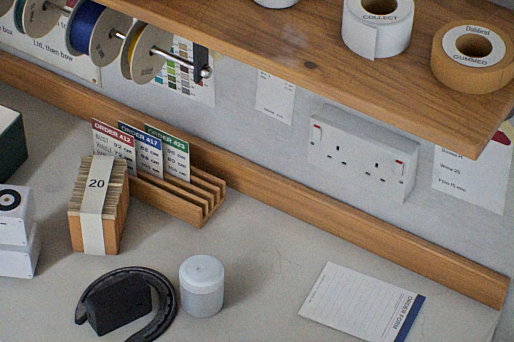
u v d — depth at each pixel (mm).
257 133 1861
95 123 1885
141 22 1664
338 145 1725
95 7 1683
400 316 1783
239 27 1434
